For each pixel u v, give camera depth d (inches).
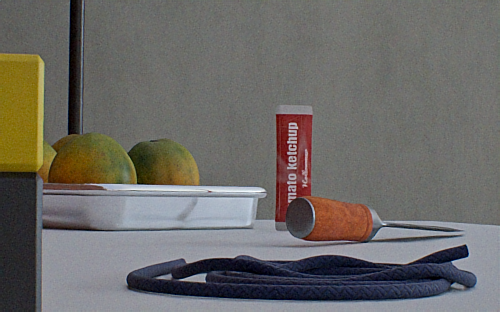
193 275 20.06
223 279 18.71
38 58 11.99
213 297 17.35
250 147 142.71
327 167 144.86
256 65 142.99
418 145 147.57
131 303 16.38
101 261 25.54
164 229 45.09
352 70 145.72
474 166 149.27
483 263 26.64
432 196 147.92
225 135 142.04
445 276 18.62
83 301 16.51
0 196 11.86
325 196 144.76
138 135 139.68
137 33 139.78
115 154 44.91
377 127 146.37
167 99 140.50
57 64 137.61
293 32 144.08
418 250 32.39
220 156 141.87
